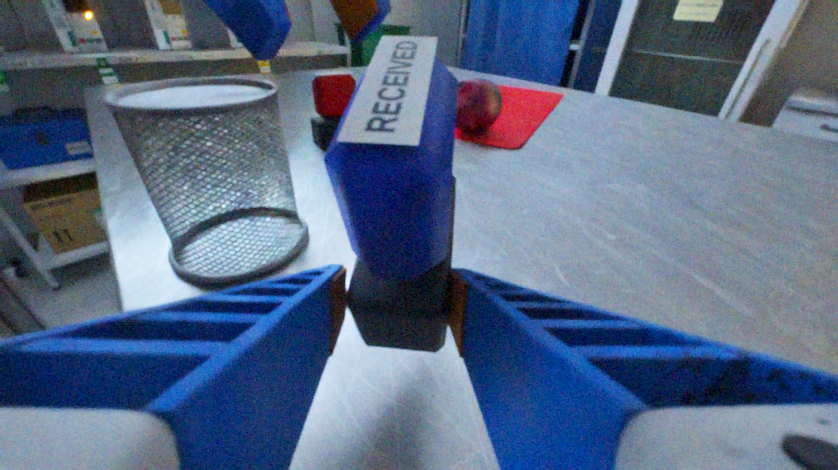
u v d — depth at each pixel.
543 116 0.574
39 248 1.465
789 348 0.175
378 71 0.071
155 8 1.333
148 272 0.204
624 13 1.518
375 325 0.097
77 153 1.364
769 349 0.174
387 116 0.060
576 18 2.206
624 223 0.280
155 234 0.237
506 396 0.051
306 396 0.059
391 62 0.074
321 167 0.351
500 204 0.299
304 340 0.057
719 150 0.466
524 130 0.496
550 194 0.321
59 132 1.301
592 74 1.949
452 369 0.157
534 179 0.349
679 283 0.217
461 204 0.296
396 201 0.062
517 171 0.366
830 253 0.255
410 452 0.126
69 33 1.203
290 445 0.051
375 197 0.061
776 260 0.244
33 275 1.514
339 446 0.127
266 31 0.074
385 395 0.145
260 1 0.069
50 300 1.393
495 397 0.056
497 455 0.054
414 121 0.059
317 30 2.115
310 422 0.134
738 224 0.288
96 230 1.489
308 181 0.321
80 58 1.192
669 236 0.266
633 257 0.240
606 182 0.351
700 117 0.640
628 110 0.659
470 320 0.076
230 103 0.157
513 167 0.375
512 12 1.936
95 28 1.247
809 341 0.180
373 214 0.065
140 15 1.552
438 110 0.069
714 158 0.435
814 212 0.315
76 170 1.321
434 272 0.095
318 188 0.310
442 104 0.072
